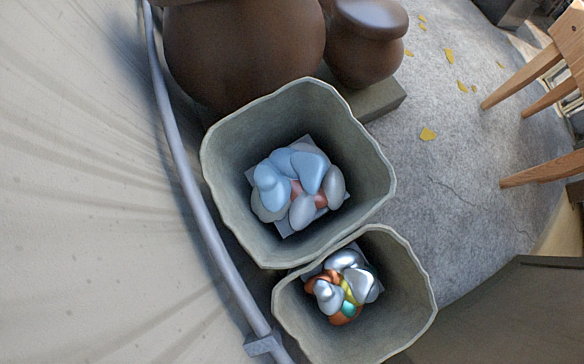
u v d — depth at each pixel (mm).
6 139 57
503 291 545
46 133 104
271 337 260
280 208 424
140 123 305
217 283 314
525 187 769
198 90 427
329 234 358
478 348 368
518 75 545
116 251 152
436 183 803
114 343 93
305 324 361
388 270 441
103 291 114
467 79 895
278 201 424
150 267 189
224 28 308
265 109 378
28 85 79
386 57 536
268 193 429
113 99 238
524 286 470
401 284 393
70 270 92
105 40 238
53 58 112
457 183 798
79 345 64
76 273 96
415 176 812
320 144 574
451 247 750
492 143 823
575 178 652
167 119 336
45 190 93
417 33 958
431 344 520
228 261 295
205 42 325
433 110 863
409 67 910
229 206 356
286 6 319
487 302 555
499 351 295
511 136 826
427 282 283
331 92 351
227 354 214
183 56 356
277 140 532
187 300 218
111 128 217
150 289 170
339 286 404
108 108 220
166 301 182
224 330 247
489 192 781
